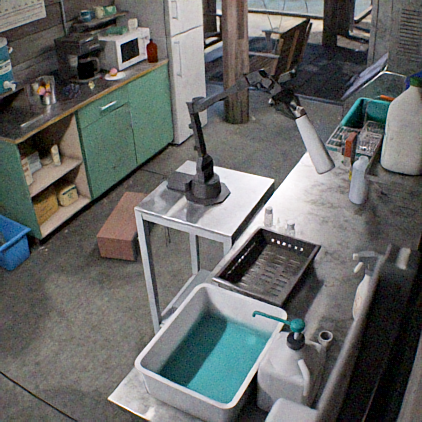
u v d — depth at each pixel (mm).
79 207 3544
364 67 6519
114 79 3556
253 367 1223
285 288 1673
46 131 3488
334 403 453
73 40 3317
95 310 2794
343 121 3003
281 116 5063
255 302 1424
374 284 493
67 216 3449
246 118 4921
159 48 4019
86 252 3261
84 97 3289
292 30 5309
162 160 4328
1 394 2274
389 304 518
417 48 3052
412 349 1579
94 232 3453
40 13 3329
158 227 3473
